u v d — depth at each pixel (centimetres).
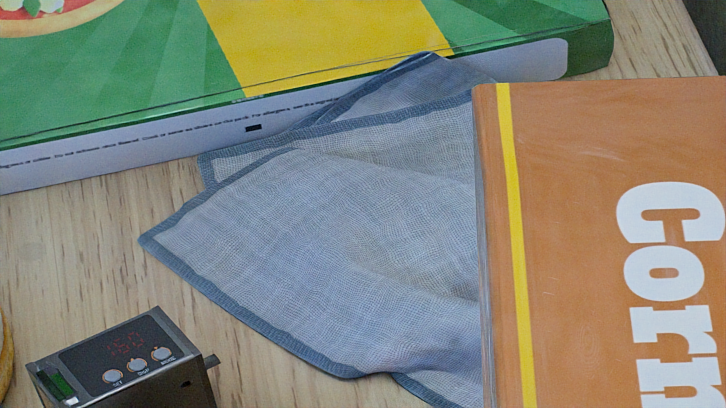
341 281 62.2
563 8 69.5
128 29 69.4
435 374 61.3
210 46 68.6
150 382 56.3
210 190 67.1
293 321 63.0
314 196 65.1
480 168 32.1
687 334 29.0
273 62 67.9
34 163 66.7
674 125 32.2
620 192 31.1
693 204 30.9
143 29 69.4
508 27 68.8
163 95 66.9
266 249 64.6
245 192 66.3
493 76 69.7
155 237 66.0
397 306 61.0
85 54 68.5
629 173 31.4
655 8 73.7
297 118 68.5
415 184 64.7
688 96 32.6
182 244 65.5
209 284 64.4
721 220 30.6
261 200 65.7
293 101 67.7
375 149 68.3
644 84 32.9
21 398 61.5
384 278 61.7
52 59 68.4
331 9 69.8
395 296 61.1
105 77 67.6
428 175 65.3
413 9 69.7
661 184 31.2
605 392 28.3
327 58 68.0
